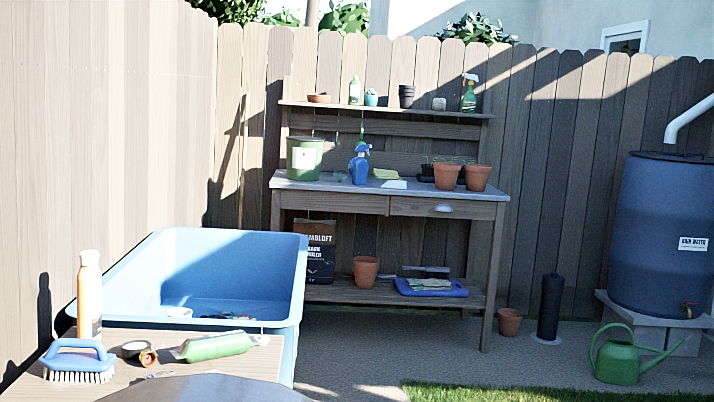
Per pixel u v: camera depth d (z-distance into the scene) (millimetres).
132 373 1259
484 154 3719
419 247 3866
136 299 2027
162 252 2341
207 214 3583
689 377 3290
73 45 1534
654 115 3803
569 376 3200
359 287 3513
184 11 2707
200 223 3380
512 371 3211
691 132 3836
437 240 3864
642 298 3481
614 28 6099
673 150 3850
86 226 1693
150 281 2191
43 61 1376
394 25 8405
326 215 3795
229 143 3683
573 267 3949
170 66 2517
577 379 3171
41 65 1367
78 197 1624
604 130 3802
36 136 1363
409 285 3525
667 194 3348
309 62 3627
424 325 3760
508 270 3927
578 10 7053
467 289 3640
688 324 3465
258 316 2313
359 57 3638
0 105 1202
